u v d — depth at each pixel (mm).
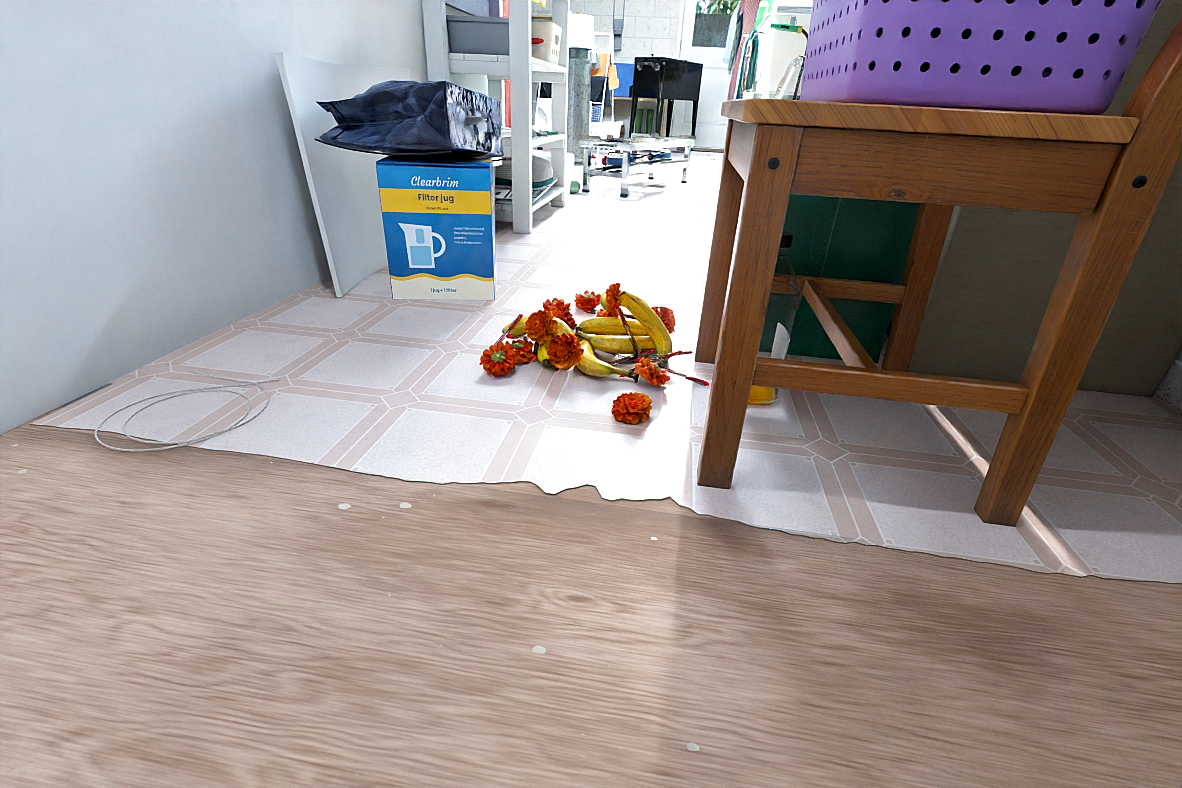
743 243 579
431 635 509
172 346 1007
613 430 840
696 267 1718
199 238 1038
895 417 919
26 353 777
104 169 853
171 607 523
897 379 627
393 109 1157
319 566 576
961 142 515
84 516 625
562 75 2306
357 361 1011
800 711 461
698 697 468
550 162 2555
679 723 448
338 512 651
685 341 1172
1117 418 953
